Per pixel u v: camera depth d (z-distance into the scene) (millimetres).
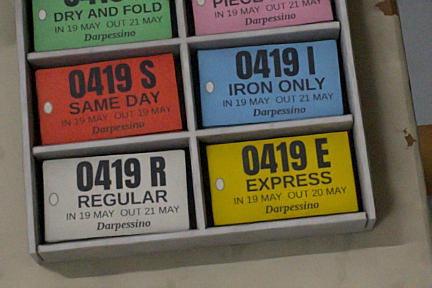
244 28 533
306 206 509
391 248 519
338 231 515
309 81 525
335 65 527
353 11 551
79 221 510
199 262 519
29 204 506
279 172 514
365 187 505
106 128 522
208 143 522
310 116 521
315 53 529
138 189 513
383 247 519
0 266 521
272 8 536
